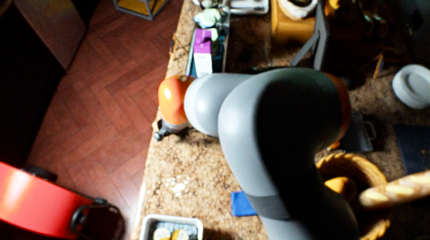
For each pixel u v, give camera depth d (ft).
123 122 6.685
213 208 2.773
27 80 5.818
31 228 3.446
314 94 0.987
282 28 3.659
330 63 3.751
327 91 1.025
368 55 3.711
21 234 5.274
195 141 3.158
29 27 5.681
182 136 3.192
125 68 7.568
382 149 3.083
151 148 3.124
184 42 3.970
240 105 0.962
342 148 3.090
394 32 3.795
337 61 3.771
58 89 7.232
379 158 3.027
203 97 1.520
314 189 0.970
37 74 6.164
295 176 0.941
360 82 3.583
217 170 2.978
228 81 1.506
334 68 3.705
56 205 3.795
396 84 3.419
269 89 0.952
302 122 0.943
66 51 7.290
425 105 3.227
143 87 7.225
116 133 6.531
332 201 1.030
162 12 8.772
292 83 0.984
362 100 3.434
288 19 3.603
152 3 8.707
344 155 2.180
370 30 3.393
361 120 3.195
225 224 2.692
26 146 5.998
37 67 6.129
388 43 3.460
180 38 4.013
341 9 3.257
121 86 7.249
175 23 8.487
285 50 3.876
